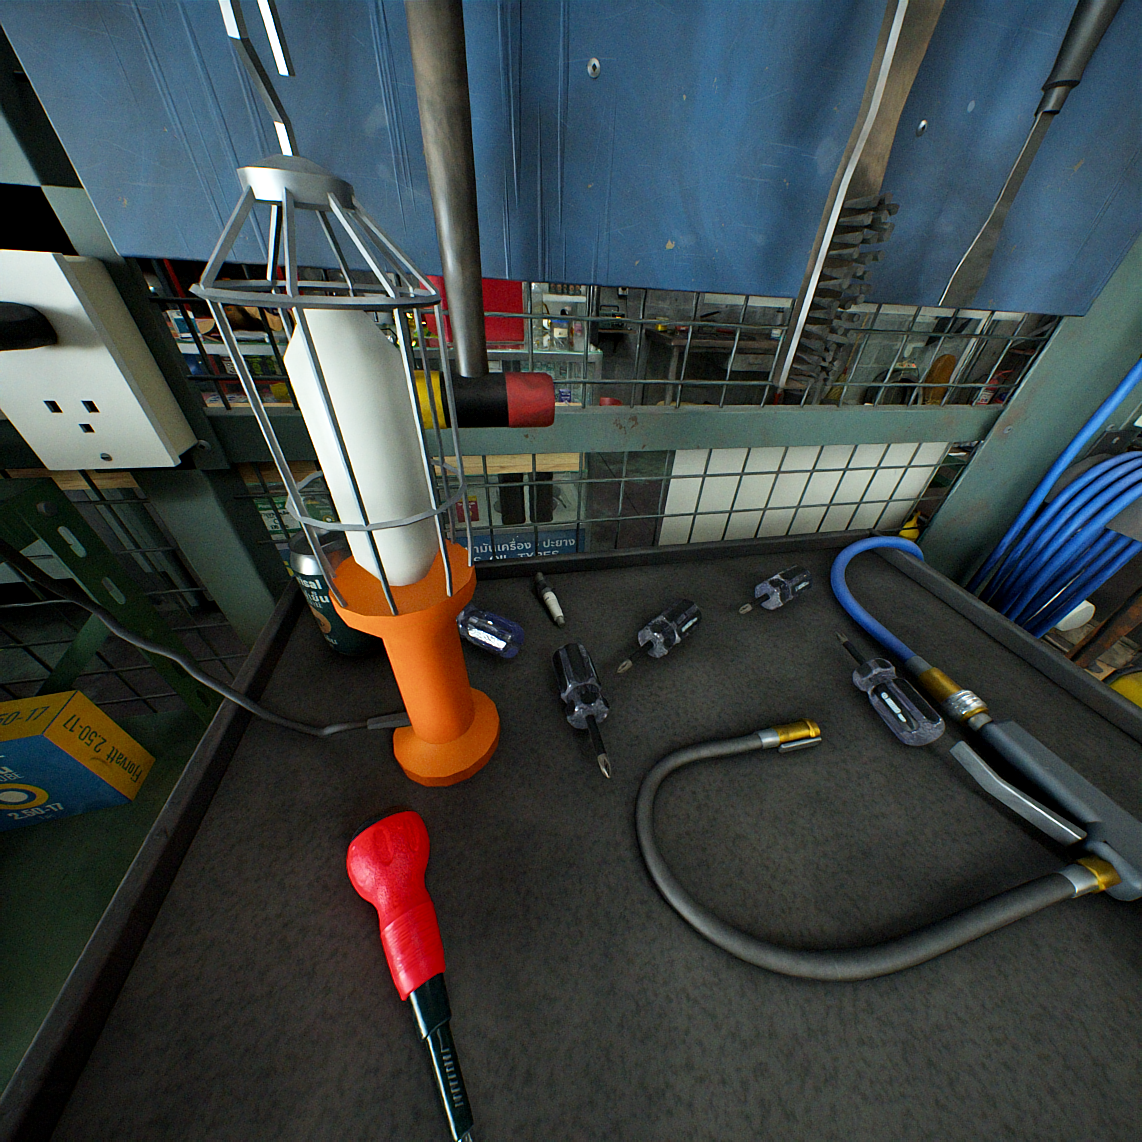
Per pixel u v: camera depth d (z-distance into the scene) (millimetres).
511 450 394
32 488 295
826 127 268
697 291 308
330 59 207
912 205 307
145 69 196
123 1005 178
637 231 278
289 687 311
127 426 270
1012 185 283
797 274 317
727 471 510
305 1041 173
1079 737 317
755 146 265
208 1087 162
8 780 332
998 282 358
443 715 242
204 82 202
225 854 224
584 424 395
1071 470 569
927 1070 177
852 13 240
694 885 225
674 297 3256
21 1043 269
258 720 288
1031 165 309
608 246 279
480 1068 170
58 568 1362
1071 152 310
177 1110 158
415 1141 155
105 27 187
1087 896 232
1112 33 273
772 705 324
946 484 1852
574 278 286
